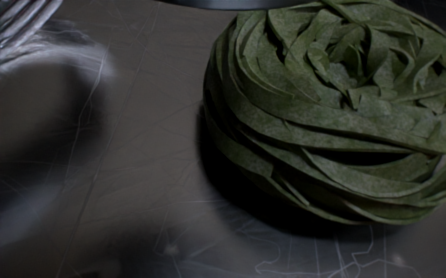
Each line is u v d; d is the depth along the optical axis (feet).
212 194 0.460
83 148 0.484
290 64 0.429
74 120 0.509
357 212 0.387
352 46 0.493
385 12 0.501
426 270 0.426
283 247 0.428
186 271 0.403
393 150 0.372
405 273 0.422
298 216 0.452
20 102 0.519
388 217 0.396
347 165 0.384
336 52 0.490
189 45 0.618
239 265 0.412
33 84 0.540
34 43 0.590
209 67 0.506
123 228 0.425
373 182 0.374
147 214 0.438
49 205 0.434
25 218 0.423
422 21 0.498
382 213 0.393
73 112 0.517
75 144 0.486
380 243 0.441
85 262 0.400
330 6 0.507
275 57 0.438
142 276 0.396
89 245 0.411
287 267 0.415
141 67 0.579
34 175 0.455
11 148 0.475
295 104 0.386
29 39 0.595
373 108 0.389
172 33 0.632
